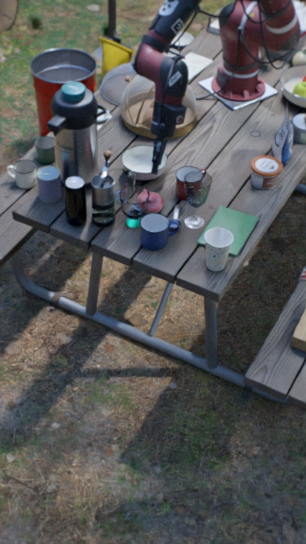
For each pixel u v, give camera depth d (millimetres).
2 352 2964
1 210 2886
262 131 2754
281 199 2488
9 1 4634
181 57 2210
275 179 2500
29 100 4203
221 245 2251
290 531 2476
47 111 3604
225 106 2862
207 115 2817
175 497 2552
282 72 2900
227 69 2841
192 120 2721
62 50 3675
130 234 2352
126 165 2561
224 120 2797
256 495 2563
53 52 3670
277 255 3383
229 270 2252
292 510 2527
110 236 2343
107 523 2480
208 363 2871
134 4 5026
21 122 4051
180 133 2708
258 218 2419
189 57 3097
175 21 2273
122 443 2694
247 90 2874
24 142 3929
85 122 2315
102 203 2304
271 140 2717
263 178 2484
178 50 3675
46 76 3730
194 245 2324
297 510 2530
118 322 3033
